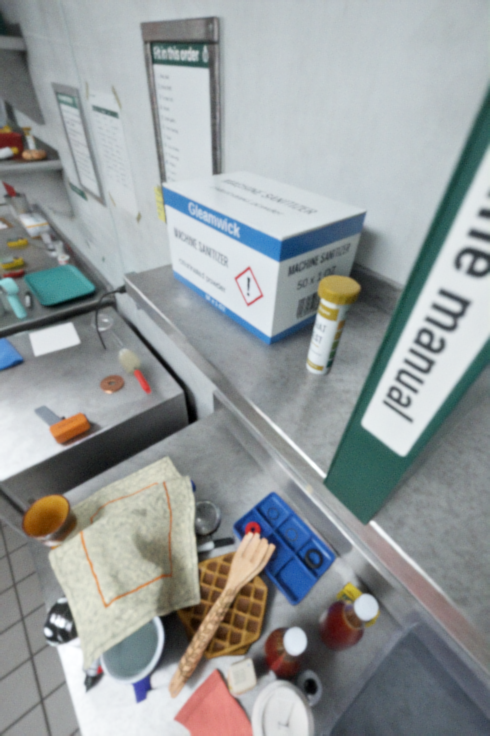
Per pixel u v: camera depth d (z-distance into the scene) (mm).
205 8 461
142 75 649
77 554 608
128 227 1059
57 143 1308
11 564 1497
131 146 811
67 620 638
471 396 161
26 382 1140
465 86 278
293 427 279
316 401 302
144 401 1101
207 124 545
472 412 301
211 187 378
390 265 398
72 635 633
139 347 1305
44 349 1269
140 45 614
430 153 318
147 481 886
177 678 548
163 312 398
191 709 577
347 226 333
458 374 126
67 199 1528
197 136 579
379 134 348
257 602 673
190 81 536
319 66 368
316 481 259
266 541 741
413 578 211
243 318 376
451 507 234
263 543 739
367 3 309
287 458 283
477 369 120
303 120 411
